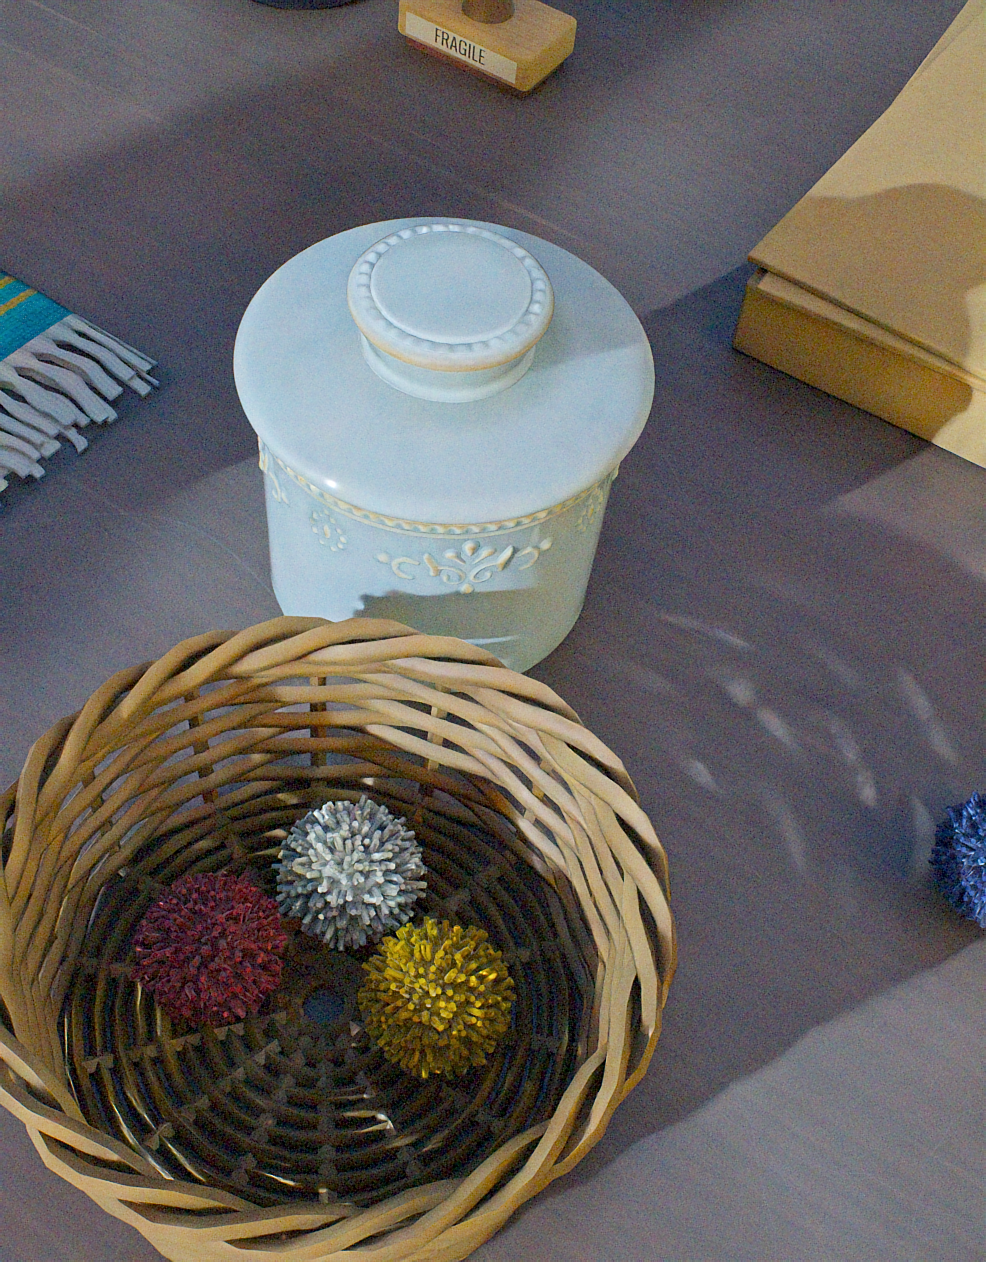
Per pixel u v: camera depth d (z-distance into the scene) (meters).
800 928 0.449
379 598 0.451
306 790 0.456
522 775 0.471
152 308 0.570
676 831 0.464
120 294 0.573
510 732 0.428
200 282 0.579
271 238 0.595
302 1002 0.425
